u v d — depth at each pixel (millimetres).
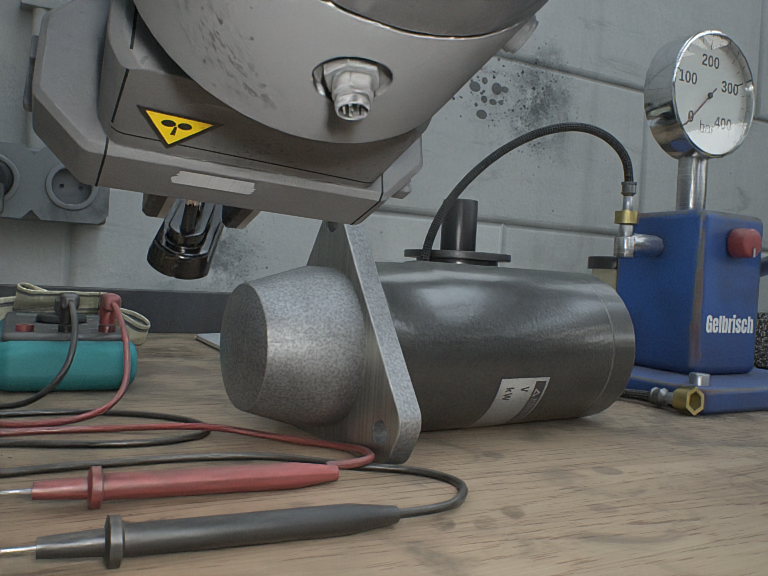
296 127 149
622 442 382
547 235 1097
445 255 547
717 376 553
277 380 306
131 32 159
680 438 400
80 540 188
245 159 201
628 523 252
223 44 131
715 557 224
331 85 134
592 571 208
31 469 267
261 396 310
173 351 655
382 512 230
